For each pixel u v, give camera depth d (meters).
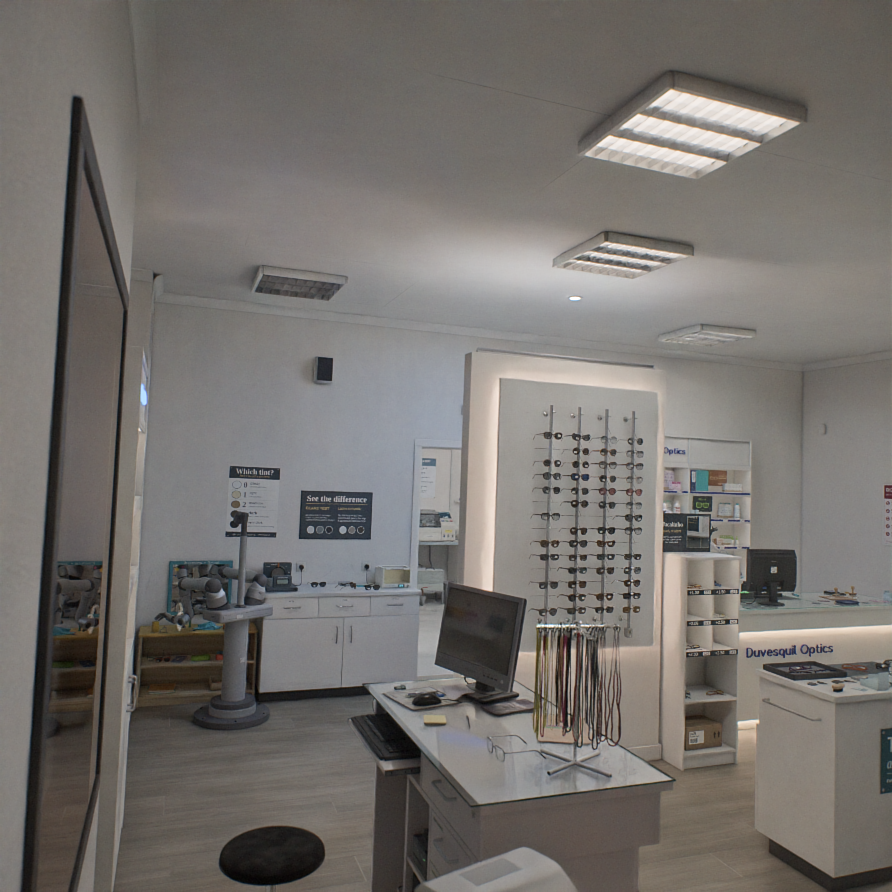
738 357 8.098
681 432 7.879
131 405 3.000
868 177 3.343
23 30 0.850
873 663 4.075
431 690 2.909
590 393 4.808
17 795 1.089
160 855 3.519
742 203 3.704
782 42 2.354
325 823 3.900
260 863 2.160
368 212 4.027
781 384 8.379
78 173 1.233
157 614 6.021
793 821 3.593
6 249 0.827
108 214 1.767
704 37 2.342
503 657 2.723
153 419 6.066
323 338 6.580
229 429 6.271
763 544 8.204
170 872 3.376
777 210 3.780
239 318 6.334
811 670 3.841
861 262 4.590
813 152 3.114
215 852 3.565
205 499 6.183
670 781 2.123
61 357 1.210
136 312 5.401
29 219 0.942
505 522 4.564
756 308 5.871
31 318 0.991
